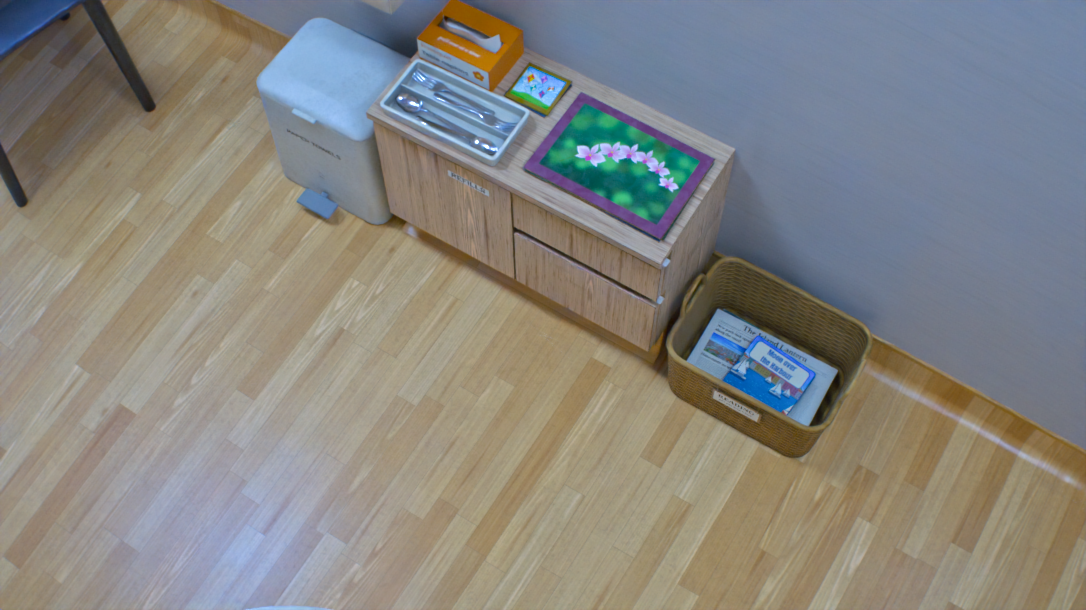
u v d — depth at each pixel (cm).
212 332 282.4
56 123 310.0
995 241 220.7
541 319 283.0
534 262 263.2
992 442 267.9
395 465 267.7
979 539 257.9
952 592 252.8
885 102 209.4
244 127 307.9
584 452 268.6
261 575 256.8
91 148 306.1
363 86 268.2
